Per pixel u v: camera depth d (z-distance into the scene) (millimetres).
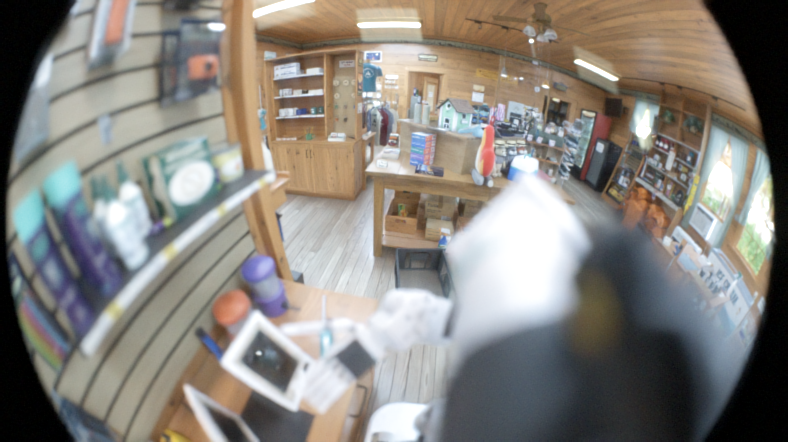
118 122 189
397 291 459
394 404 765
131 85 188
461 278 162
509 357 80
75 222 92
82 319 83
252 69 472
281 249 804
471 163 1688
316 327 356
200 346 461
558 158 3568
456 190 1677
